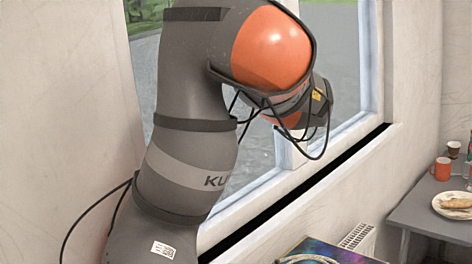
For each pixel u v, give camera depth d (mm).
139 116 937
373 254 1687
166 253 713
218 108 689
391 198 1992
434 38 2095
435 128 2322
